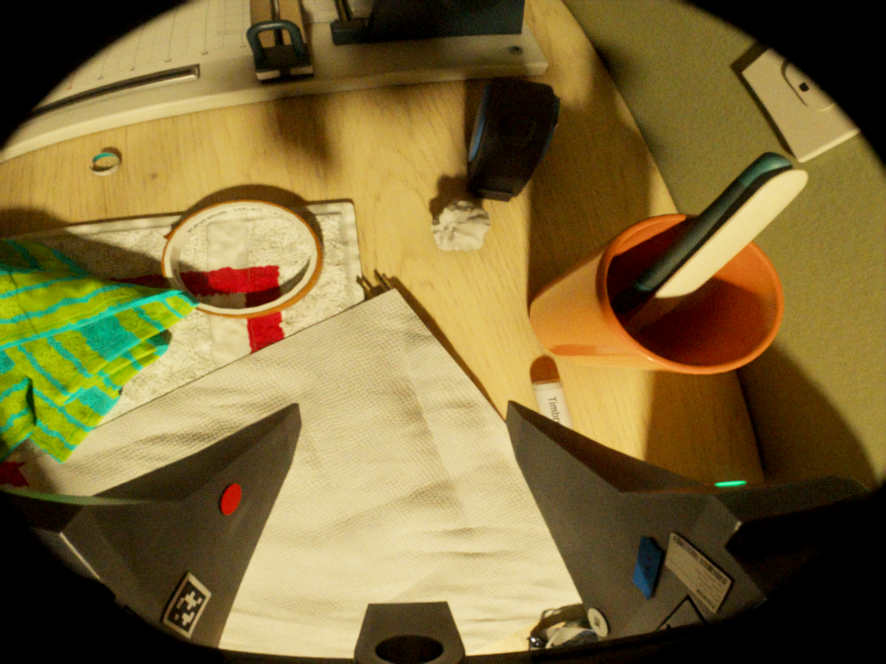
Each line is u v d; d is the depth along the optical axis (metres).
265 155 0.246
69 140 0.238
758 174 0.122
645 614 0.059
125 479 0.205
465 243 0.223
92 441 0.206
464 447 0.226
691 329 0.198
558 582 0.212
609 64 0.278
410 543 0.214
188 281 0.226
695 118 0.224
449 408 0.225
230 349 0.222
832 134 0.144
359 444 0.217
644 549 0.061
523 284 0.246
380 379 0.225
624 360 0.162
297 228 0.236
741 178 0.128
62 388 0.189
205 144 0.245
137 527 0.052
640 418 0.238
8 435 0.190
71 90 0.228
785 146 0.176
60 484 0.200
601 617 0.071
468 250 0.247
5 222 0.226
